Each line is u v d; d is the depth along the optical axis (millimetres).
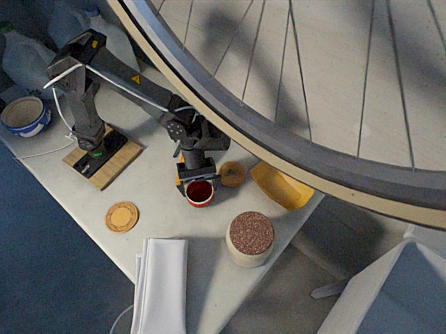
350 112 657
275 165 363
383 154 676
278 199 838
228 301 709
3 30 870
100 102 1054
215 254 767
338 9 513
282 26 619
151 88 589
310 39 595
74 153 928
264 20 640
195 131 645
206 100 385
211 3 712
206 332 677
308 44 607
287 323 1333
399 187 258
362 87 591
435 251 613
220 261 758
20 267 1504
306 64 647
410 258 678
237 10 672
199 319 692
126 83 560
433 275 663
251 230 669
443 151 566
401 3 442
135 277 745
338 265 1299
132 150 925
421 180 244
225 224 807
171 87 1078
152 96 584
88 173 877
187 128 628
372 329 814
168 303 677
